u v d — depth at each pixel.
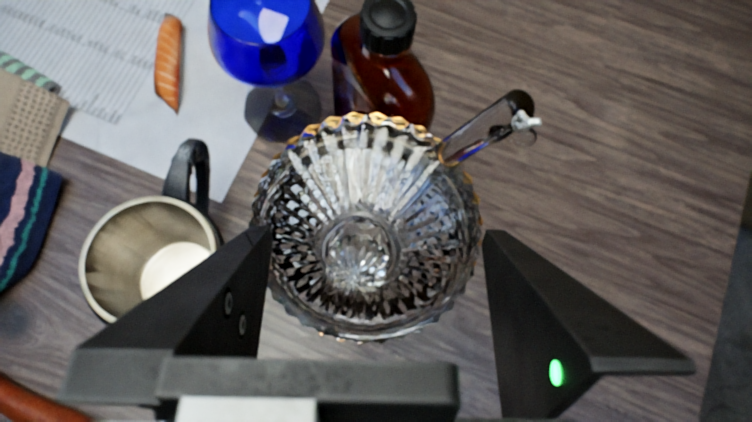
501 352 0.167
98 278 0.380
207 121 0.511
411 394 0.092
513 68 0.538
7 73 0.474
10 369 0.440
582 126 0.520
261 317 0.182
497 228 0.487
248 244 0.170
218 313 0.130
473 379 0.448
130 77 0.523
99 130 0.505
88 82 0.520
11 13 0.541
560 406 0.117
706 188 0.505
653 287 0.475
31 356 0.444
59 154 0.497
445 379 0.093
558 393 0.116
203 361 0.095
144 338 0.105
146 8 0.547
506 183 0.501
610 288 0.474
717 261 0.484
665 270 0.480
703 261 0.483
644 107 0.529
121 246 0.406
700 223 0.494
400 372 0.094
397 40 0.300
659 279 0.477
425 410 0.095
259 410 0.090
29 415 0.408
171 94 0.505
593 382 0.104
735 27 0.559
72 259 0.469
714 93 0.535
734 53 0.550
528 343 0.139
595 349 0.103
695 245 0.488
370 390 0.092
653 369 0.099
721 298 0.474
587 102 0.528
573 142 0.515
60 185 0.489
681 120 0.525
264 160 0.501
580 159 0.510
